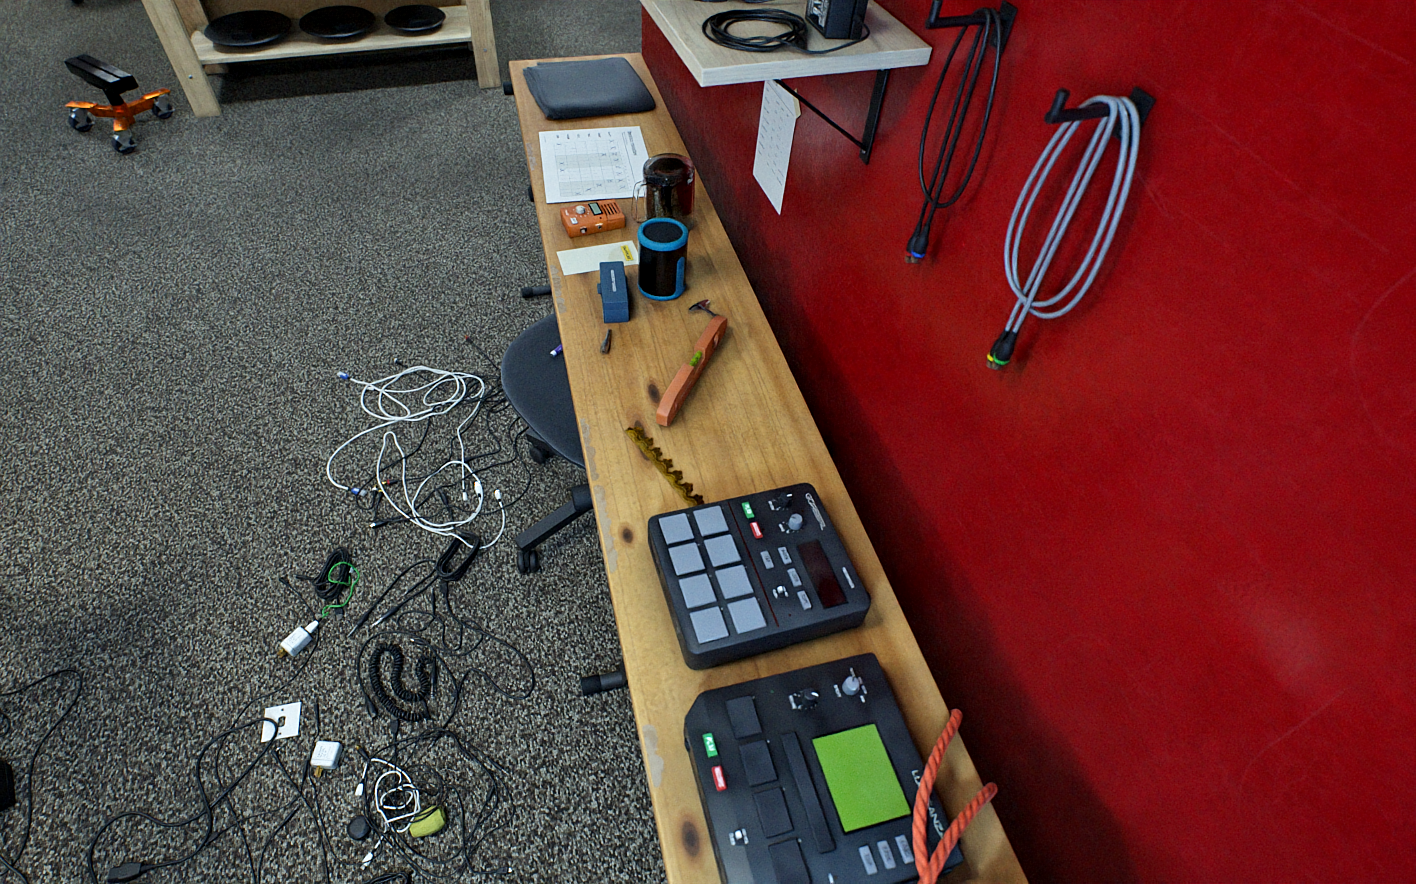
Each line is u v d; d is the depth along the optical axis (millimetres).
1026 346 812
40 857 1294
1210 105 562
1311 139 501
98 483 1816
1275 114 520
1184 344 623
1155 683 727
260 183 2712
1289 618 582
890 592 904
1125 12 615
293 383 2059
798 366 1443
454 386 2072
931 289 964
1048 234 748
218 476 1842
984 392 900
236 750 1419
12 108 3006
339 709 1478
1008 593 932
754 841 677
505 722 1473
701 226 1397
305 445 1917
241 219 2561
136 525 1741
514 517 1794
